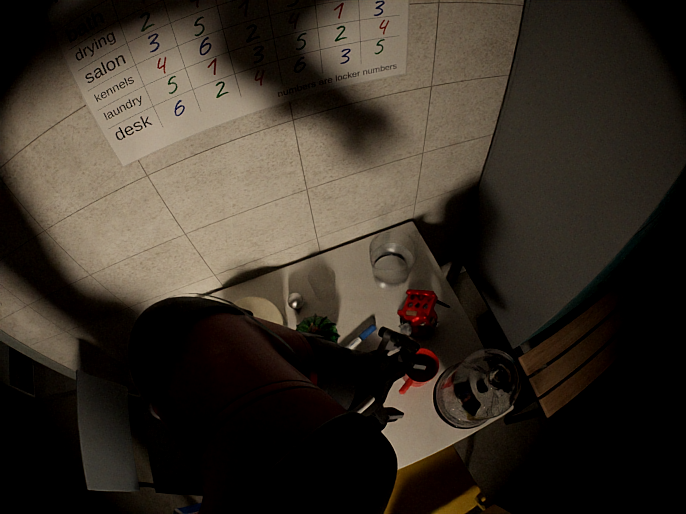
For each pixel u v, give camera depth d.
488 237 1.089
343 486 0.105
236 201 0.742
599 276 0.691
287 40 0.486
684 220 1.139
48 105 0.366
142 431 1.362
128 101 0.446
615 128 0.466
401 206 0.999
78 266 0.667
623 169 0.483
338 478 0.106
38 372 1.484
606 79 0.436
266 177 0.722
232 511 0.091
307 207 0.851
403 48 0.571
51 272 0.632
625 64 0.375
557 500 1.052
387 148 0.788
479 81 0.705
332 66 0.558
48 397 1.397
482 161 0.968
